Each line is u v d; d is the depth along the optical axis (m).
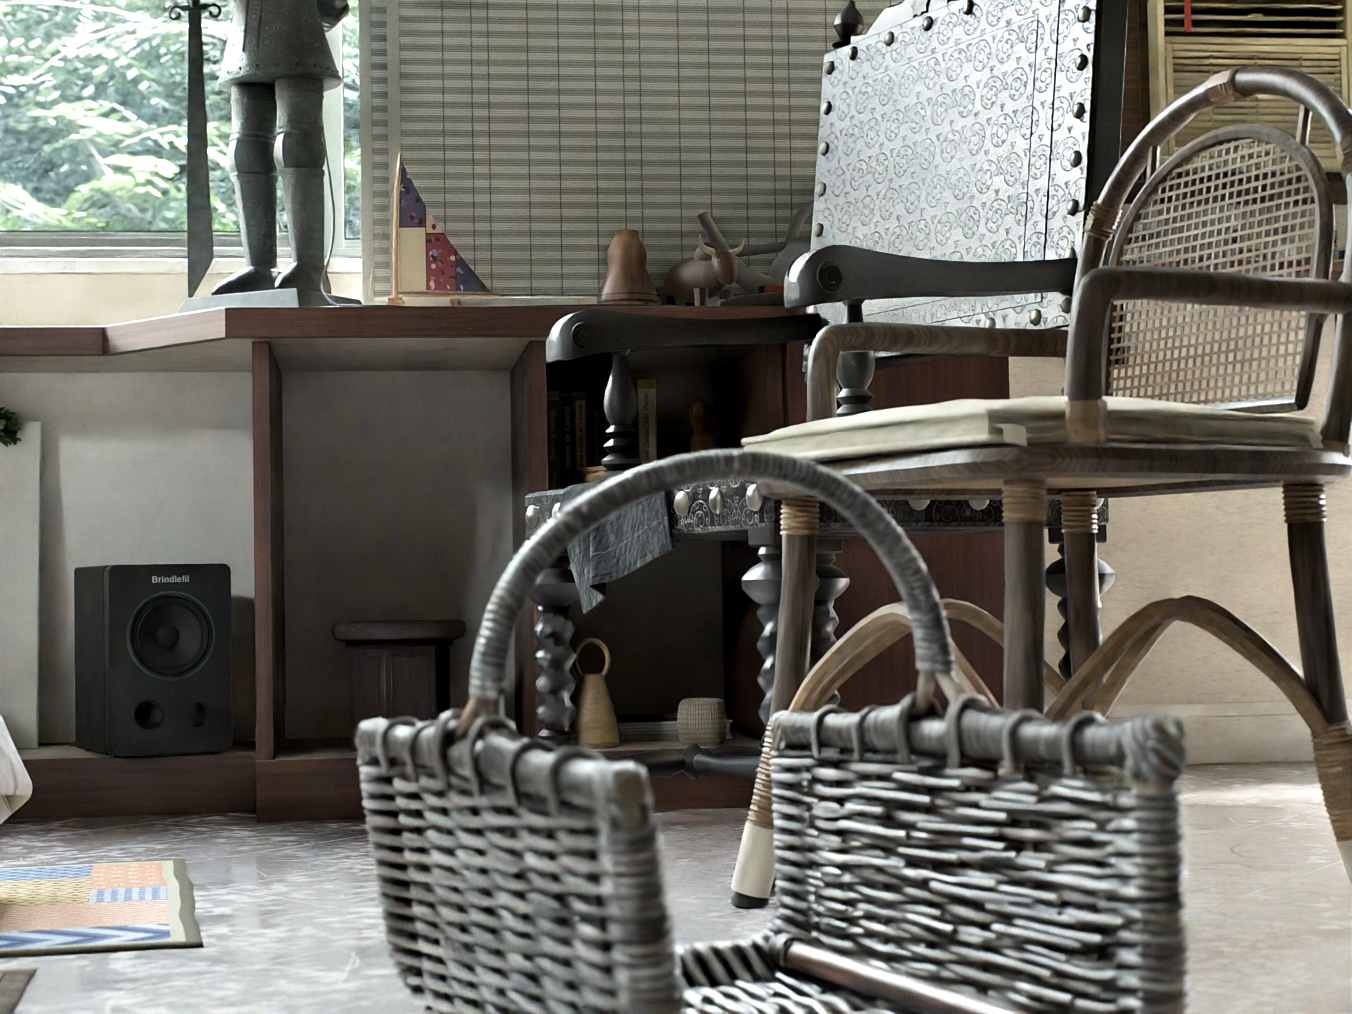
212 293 3.479
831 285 2.451
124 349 3.430
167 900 2.425
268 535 3.305
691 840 2.942
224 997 1.864
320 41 3.507
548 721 2.945
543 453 3.364
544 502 2.932
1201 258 3.927
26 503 3.677
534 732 3.368
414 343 3.398
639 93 3.751
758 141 3.775
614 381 3.021
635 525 2.678
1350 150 2.182
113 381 3.759
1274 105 3.992
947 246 2.907
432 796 1.571
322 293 3.439
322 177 3.515
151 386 3.767
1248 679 3.999
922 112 2.993
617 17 3.752
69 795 3.383
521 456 3.579
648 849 1.223
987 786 1.555
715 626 3.876
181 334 3.332
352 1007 1.808
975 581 3.423
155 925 2.244
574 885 1.307
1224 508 4.006
